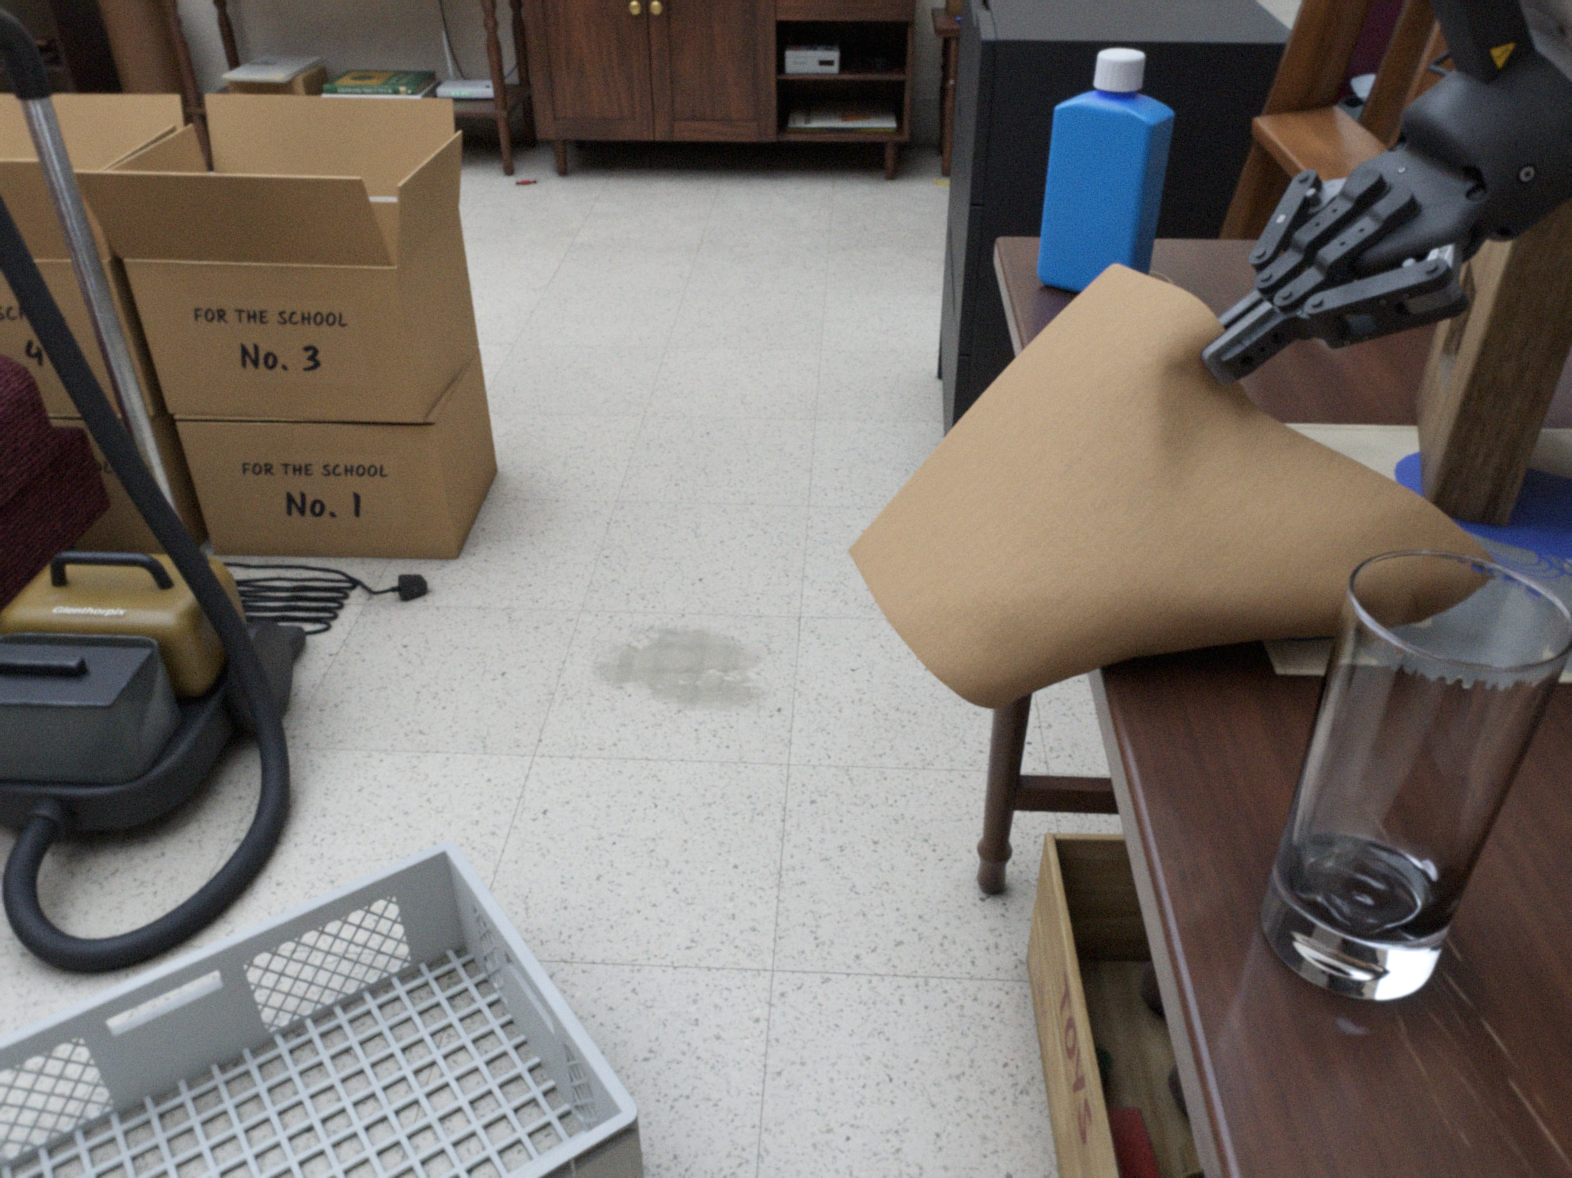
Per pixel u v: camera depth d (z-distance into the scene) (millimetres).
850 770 1667
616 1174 1124
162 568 1601
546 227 3476
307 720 1757
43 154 1461
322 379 1919
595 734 1729
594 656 1874
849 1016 1350
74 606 1580
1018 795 1403
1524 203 540
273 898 1490
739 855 1543
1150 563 582
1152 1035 1320
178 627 1567
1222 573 580
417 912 1364
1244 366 594
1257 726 576
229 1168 1207
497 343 2825
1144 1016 1339
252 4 4002
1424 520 585
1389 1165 401
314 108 2029
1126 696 594
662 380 2662
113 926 1457
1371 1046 437
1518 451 689
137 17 3800
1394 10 3254
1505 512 709
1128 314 631
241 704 1648
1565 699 591
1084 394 620
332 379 1917
